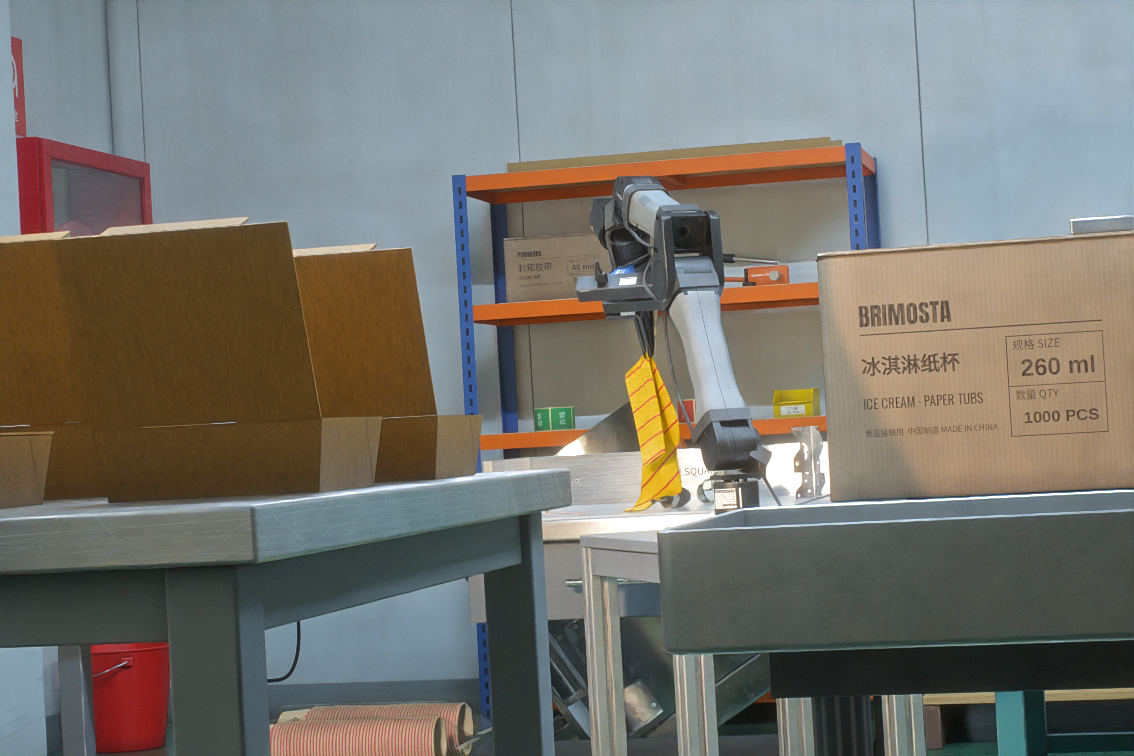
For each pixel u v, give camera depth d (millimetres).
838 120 6768
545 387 6951
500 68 6989
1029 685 1436
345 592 1445
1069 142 6626
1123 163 6593
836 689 1462
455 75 7019
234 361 1471
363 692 7062
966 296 3659
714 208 6845
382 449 1729
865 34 6754
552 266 6599
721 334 3339
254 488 1489
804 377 6783
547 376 6949
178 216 7207
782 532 1339
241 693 1252
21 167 6205
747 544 1344
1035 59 6648
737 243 6829
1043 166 6641
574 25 6941
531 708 1854
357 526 1386
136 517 1243
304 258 1695
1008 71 6664
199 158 7194
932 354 3670
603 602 3384
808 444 3887
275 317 1456
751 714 6591
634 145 6898
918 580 1322
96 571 1278
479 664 6521
